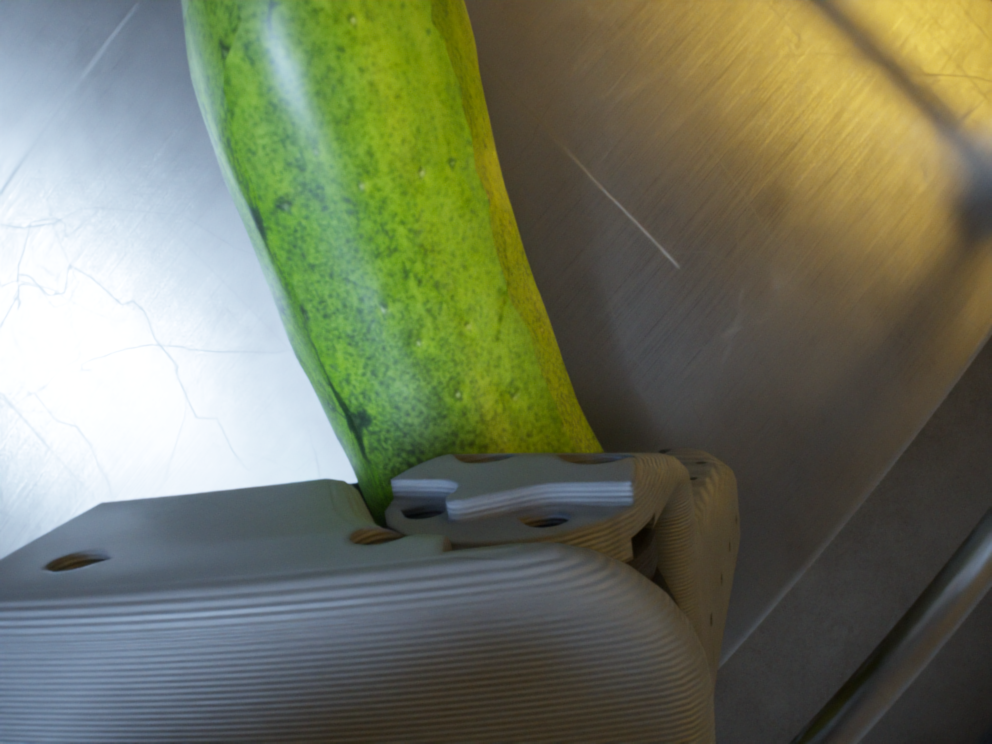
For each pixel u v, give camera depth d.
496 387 0.101
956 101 0.138
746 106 0.137
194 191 0.135
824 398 0.142
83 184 0.134
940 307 0.141
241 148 0.096
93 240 0.135
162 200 0.135
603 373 0.140
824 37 0.136
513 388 0.103
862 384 0.142
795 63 0.137
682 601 0.064
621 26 0.135
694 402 0.141
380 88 0.091
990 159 0.139
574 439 0.109
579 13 0.135
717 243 0.139
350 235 0.095
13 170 0.133
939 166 0.139
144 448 0.138
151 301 0.136
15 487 0.138
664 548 0.063
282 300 0.105
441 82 0.098
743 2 0.135
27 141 0.133
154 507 0.055
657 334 0.140
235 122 0.095
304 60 0.089
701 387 0.141
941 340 0.142
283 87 0.090
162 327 0.137
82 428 0.137
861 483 0.143
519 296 0.108
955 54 0.138
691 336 0.140
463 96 0.101
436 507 0.052
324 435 0.139
